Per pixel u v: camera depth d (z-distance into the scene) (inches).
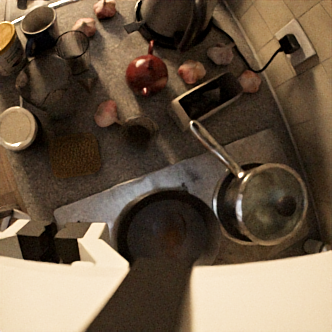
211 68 24.75
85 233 3.50
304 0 15.62
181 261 2.11
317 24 16.08
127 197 22.50
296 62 20.30
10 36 16.86
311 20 16.44
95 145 21.82
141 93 21.77
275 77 24.41
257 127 25.15
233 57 25.24
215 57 23.58
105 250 2.97
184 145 23.83
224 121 24.60
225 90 24.51
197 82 24.41
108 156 22.67
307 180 25.64
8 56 18.41
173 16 19.91
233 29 25.52
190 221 22.74
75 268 2.01
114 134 22.87
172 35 22.46
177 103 20.88
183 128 22.56
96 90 22.83
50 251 3.76
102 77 22.98
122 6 23.70
